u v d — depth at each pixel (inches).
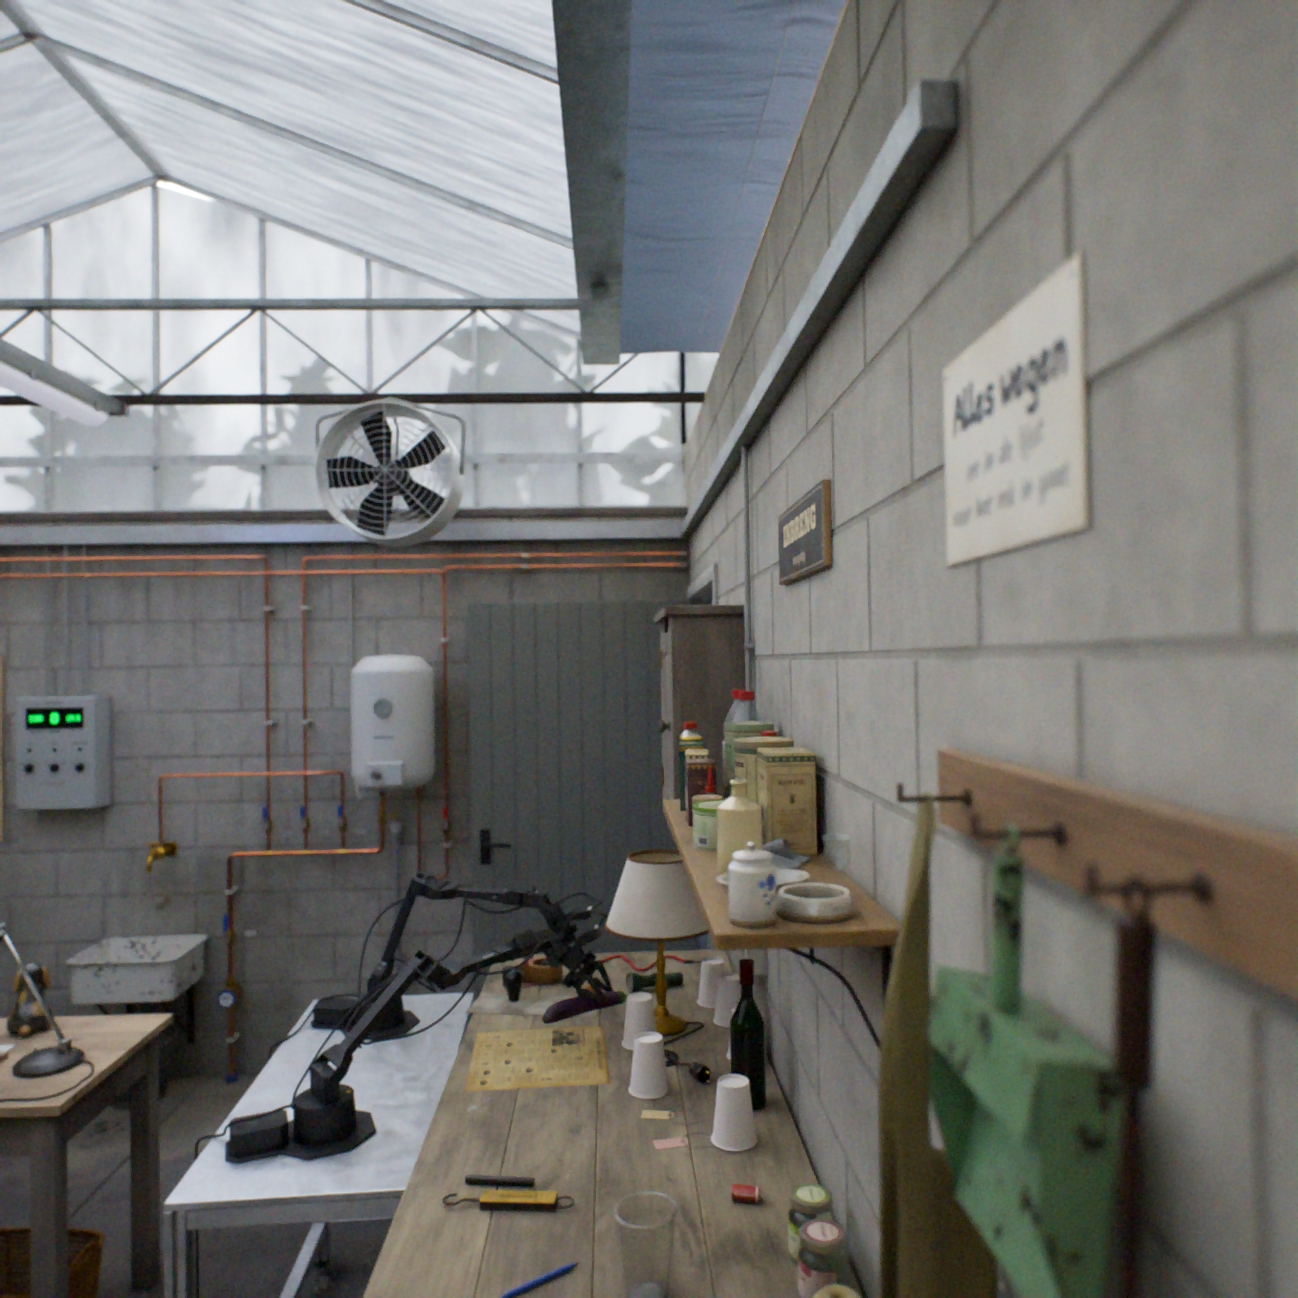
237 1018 167.06
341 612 168.80
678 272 110.60
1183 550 24.15
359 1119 83.77
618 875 164.01
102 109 152.02
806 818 64.79
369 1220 113.67
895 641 48.53
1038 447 31.83
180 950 166.05
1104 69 27.56
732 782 57.24
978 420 36.92
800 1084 75.23
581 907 103.56
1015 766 33.45
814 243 65.74
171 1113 153.47
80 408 124.46
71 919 166.16
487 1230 62.72
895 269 47.59
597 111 96.02
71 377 124.09
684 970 114.48
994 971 29.11
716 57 71.23
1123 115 26.55
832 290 55.95
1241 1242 22.24
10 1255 108.54
